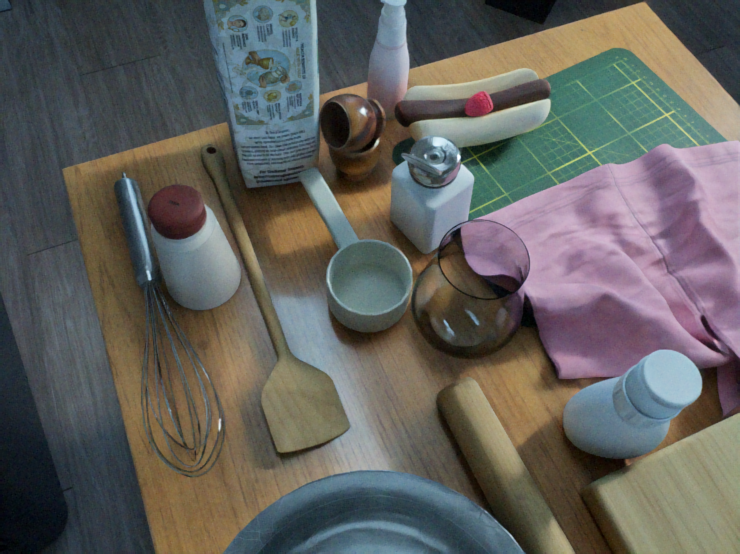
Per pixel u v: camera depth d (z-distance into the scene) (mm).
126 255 549
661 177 593
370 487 404
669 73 677
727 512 436
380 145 566
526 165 608
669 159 593
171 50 1530
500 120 582
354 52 1548
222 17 420
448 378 505
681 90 666
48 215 1294
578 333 523
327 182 593
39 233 1273
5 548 886
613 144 624
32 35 1538
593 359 507
